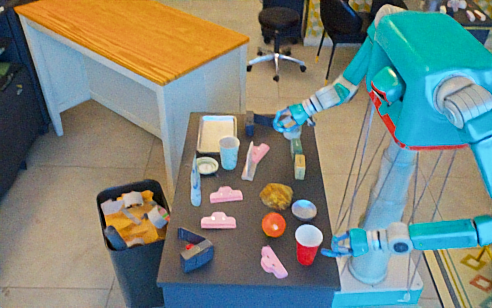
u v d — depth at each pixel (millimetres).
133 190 2149
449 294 2271
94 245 2471
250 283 1357
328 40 4370
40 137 3202
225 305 1443
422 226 1283
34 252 2430
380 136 3287
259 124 1992
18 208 2674
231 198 1620
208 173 1712
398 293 2023
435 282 2323
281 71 4006
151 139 3208
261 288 1364
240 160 1799
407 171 1649
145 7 2725
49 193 2774
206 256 1383
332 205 2737
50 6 2698
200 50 2306
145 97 2811
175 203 1608
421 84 1262
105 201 2113
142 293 2052
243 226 1530
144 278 1988
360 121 3430
